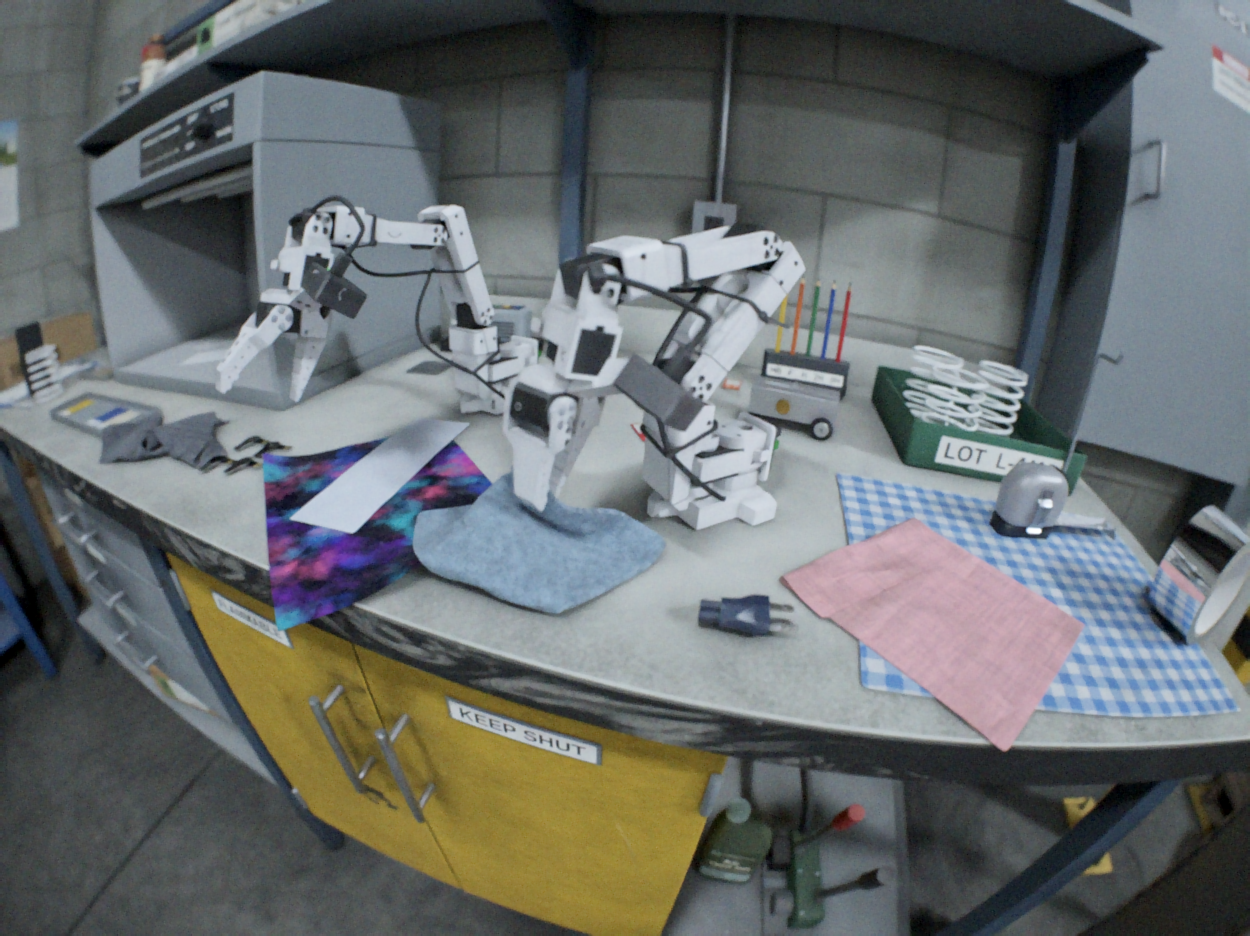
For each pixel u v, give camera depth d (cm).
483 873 61.9
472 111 87.0
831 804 88.8
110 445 51.1
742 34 70.4
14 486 79.9
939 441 57.5
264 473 47.4
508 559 35.7
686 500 42.9
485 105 85.9
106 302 69.4
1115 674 28.4
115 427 52.5
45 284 116.5
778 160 79.2
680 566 40.7
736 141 79.5
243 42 58.3
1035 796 99.3
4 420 58.5
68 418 56.1
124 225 68.3
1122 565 41.3
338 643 42.8
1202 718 22.7
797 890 68.0
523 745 41.3
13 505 116.4
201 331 96.0
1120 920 42.7
